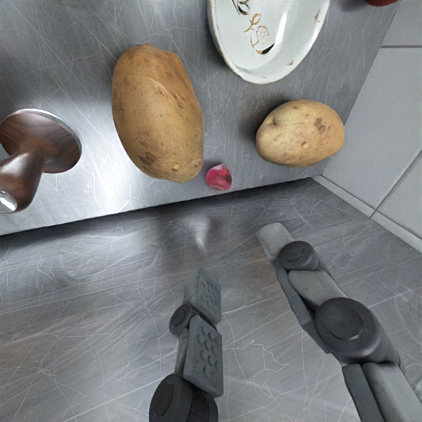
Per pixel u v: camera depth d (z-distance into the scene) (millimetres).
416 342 162
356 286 201
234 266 216
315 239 251
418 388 140
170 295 188
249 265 217
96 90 172
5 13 130
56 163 180
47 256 220
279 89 228
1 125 155
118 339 159
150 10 152
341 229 266
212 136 236
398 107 251
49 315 171
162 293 190
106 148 204
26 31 138
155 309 178
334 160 352
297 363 149
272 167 303
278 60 178
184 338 69
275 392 136
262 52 181
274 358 151
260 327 168
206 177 251
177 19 161
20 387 135
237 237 250
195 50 178
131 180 236
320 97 254
